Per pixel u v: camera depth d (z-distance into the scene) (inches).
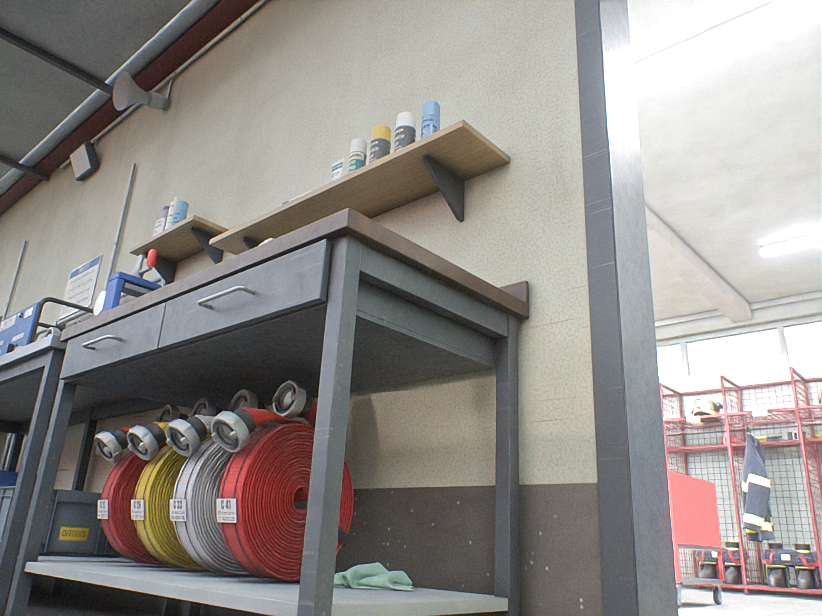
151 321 64.49
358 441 75.56
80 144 183.65
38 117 171.26
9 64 151.98
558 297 62.88
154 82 156.82
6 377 93.23
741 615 137.80
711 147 166.87
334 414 43.72
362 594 50.36
